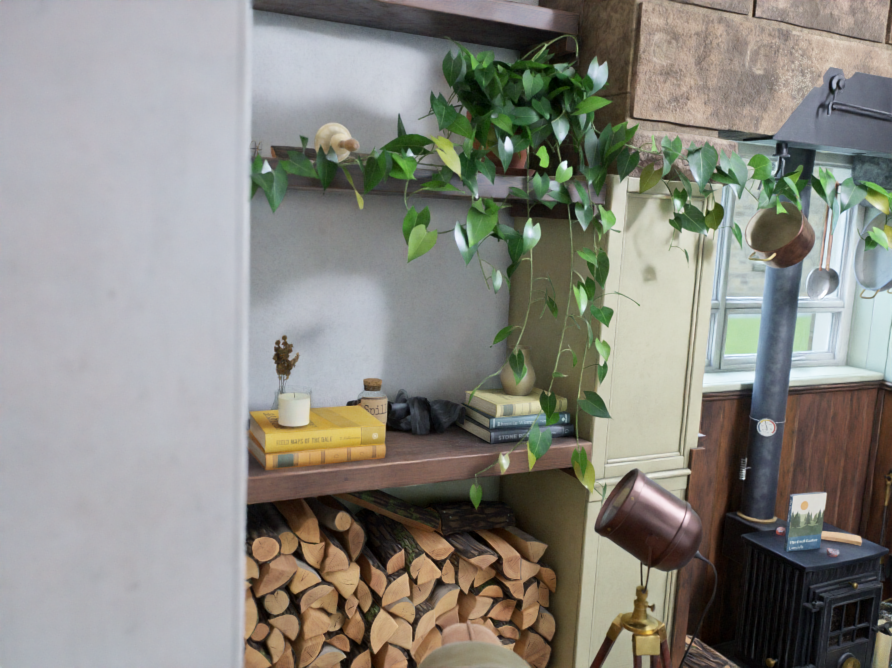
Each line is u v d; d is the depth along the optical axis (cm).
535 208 221.7
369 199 217.6
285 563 184.4
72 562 77.1
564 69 185.8
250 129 201.0
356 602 195.8
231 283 80.4
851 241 327.0
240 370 82.6
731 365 307.1
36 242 71.4
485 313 239.1
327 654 193.7
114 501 78.1
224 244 79.5
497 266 238.4
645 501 163.9
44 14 69.0
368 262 220.3
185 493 81.4
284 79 202.8
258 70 199.7
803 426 306.6
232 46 77.0
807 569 248.7
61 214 72.0
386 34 212.6
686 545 162.9
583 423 209.3
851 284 329.8
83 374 75.0
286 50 201.9
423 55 218.0
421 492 237.6
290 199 208.2
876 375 318.7
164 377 78.6
